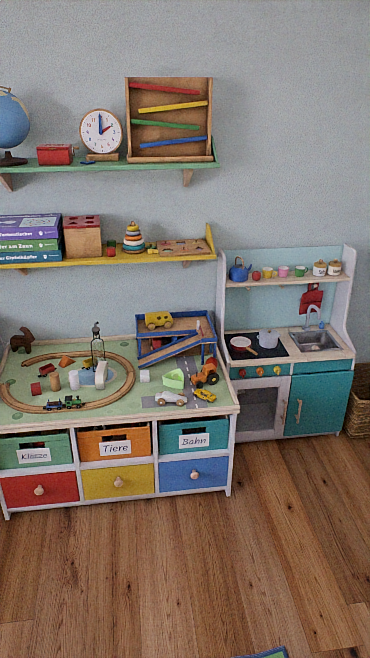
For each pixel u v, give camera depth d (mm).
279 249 2237
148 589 1765
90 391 1983
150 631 1634
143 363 2146
